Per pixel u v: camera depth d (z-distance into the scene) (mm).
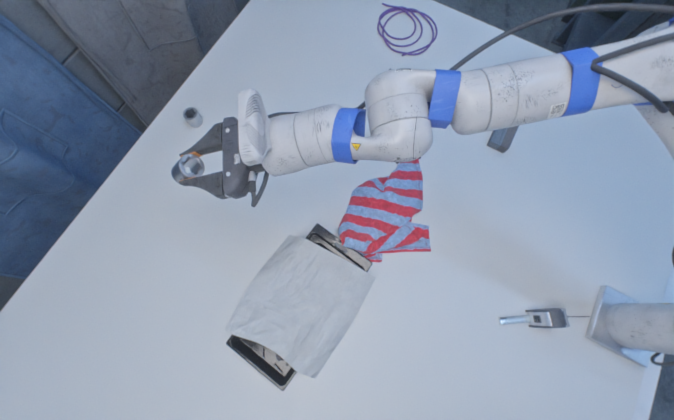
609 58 306
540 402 667
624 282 737
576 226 770
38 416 643
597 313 701
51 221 919
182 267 727
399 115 348
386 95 352
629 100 325
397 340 694
